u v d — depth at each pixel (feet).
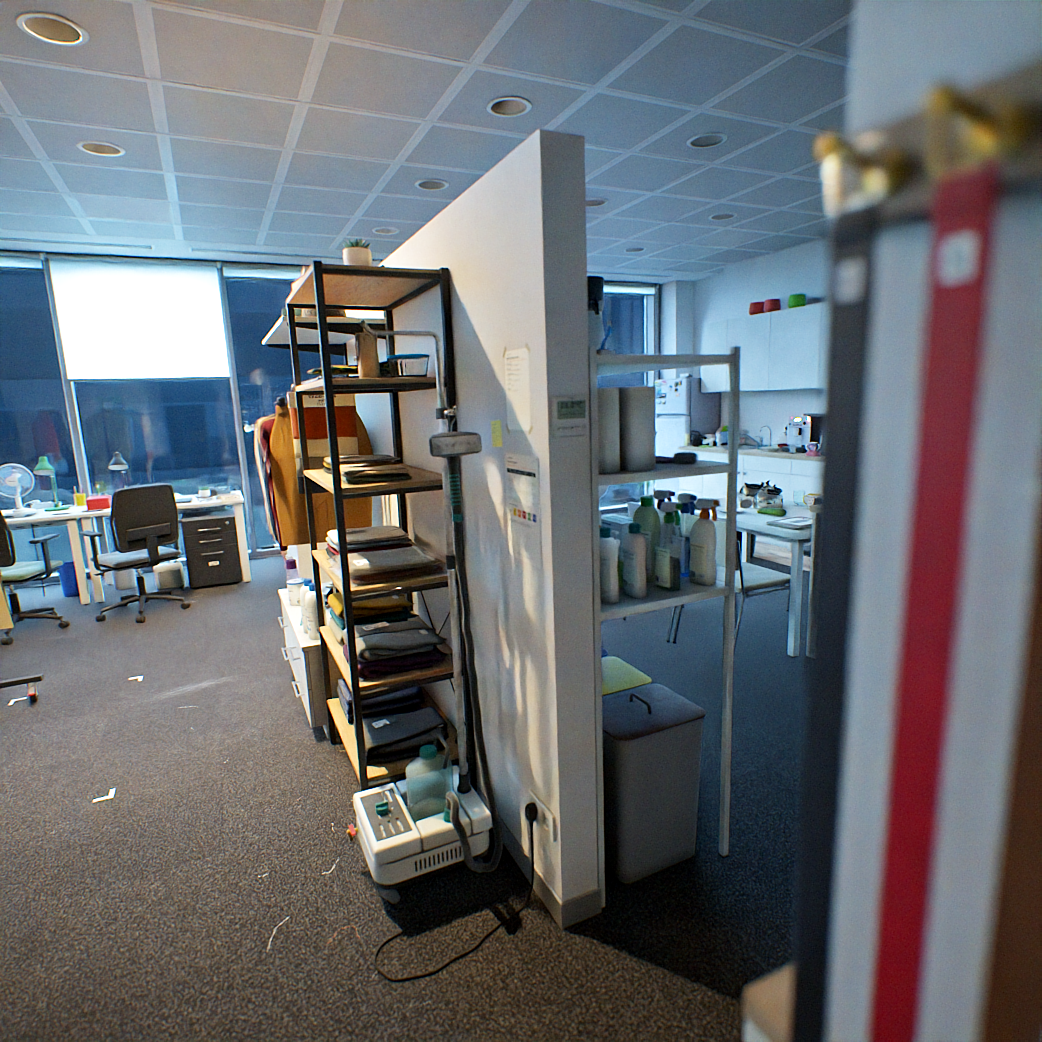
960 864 1.448
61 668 12.943
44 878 7.070
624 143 11.857
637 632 13.753
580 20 7.934
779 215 17.130
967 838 1.427
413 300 8.156
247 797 8.410
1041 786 1.137
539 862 6.512
